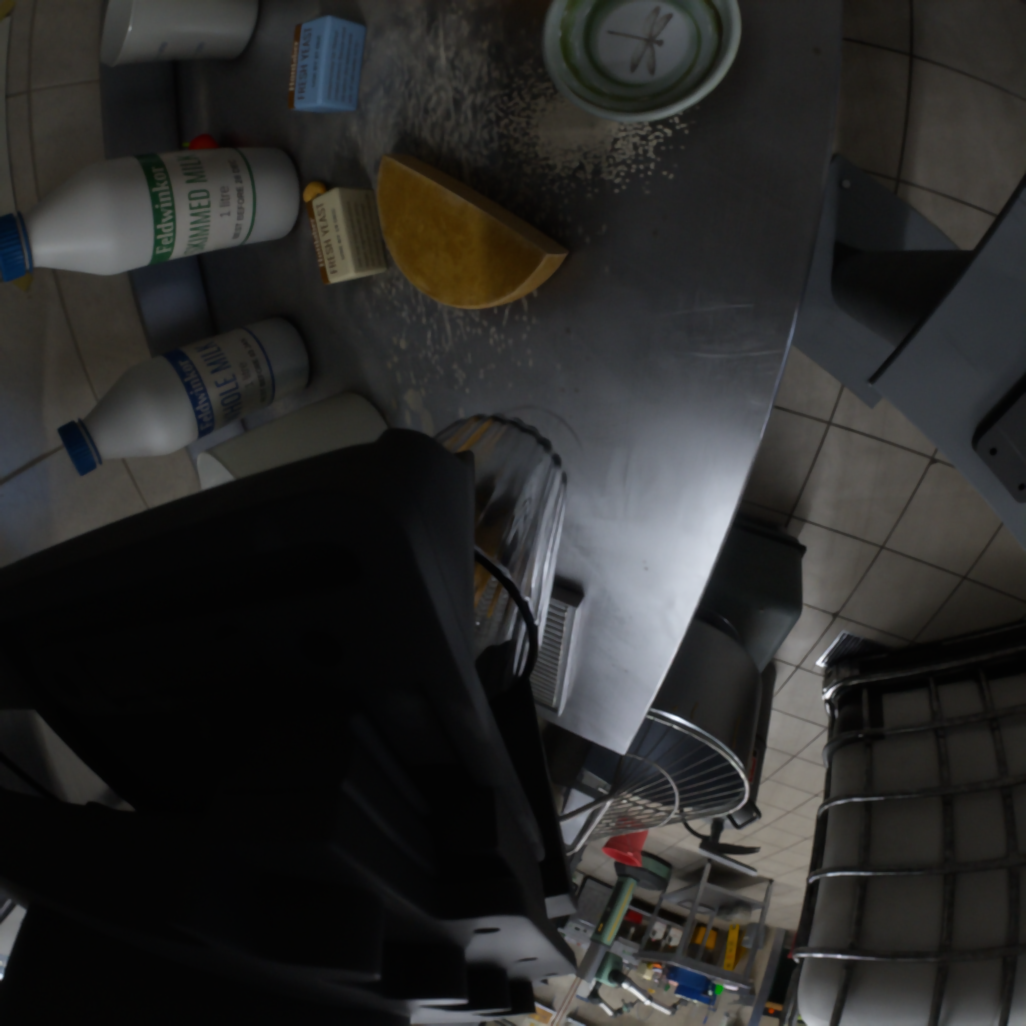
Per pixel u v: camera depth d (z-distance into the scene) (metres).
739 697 0.743
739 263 0.179
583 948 4.360
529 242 0.196
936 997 0.305
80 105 0.184
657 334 0.221
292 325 0.361
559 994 3.845
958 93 0.351
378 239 0.264
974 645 0.928
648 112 0.139
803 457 0.991
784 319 0.183
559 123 0.175
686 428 0.243
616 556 0.326
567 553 0.351
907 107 0.439
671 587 0.315
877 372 0.223
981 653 0.844
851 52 0.427
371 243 0.260
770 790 1.832
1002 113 0.314
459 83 0.180
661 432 0.253
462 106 0.189
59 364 0.298
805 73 0.110
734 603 0.917
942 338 0.184
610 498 0.300
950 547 0.864
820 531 1.066
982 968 0.288
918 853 0.609
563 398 0.274
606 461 0.285
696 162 0.160
